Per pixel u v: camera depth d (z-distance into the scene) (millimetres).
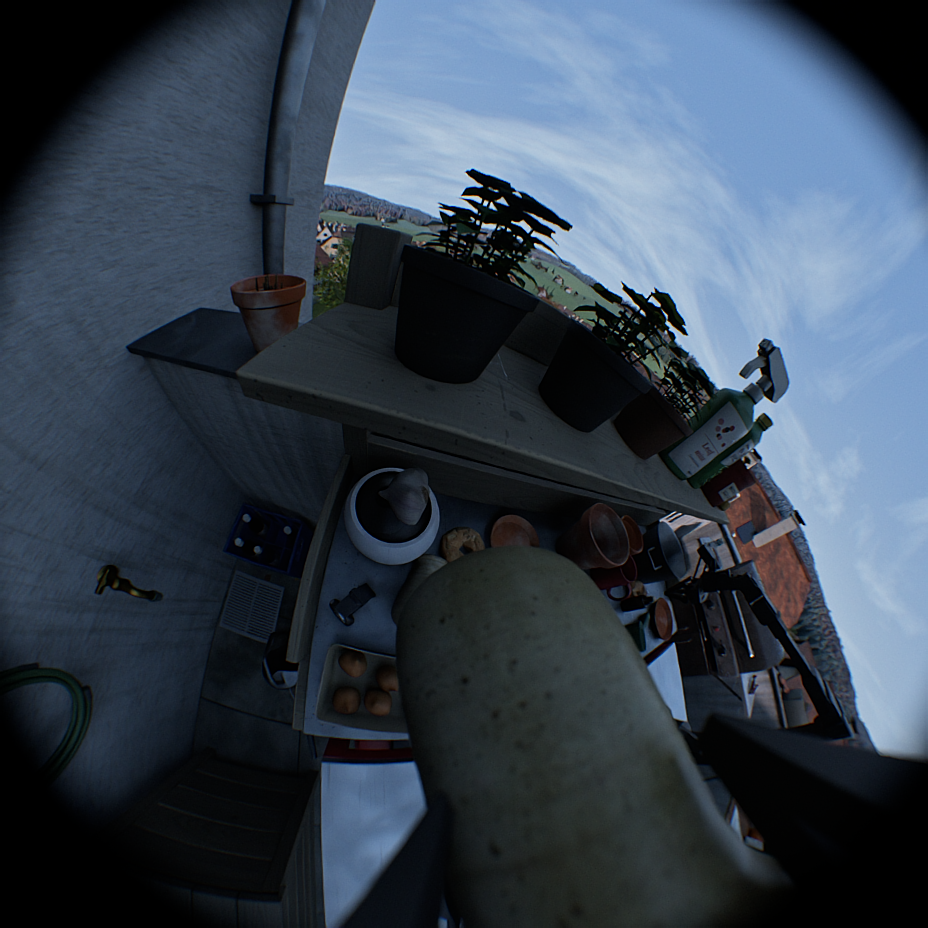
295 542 664
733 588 238
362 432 305
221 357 221
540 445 138
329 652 175
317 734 107
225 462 469
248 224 232
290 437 401
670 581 565
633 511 590
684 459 254
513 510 505
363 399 98
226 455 439
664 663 362
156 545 206
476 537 392
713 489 339
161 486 239
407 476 234
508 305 95
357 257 128
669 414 173
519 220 77
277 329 260
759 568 4420
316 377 92
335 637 210
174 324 175
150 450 198
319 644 192
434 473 391
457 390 136
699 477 295
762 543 4700
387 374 117
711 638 602
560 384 162
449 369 125
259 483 576
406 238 133
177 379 207
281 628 562
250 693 308
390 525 246
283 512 786
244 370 71
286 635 525
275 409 333
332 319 131
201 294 223
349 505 250
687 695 767
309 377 89
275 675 340
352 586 270
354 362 111
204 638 304
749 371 149
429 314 95
